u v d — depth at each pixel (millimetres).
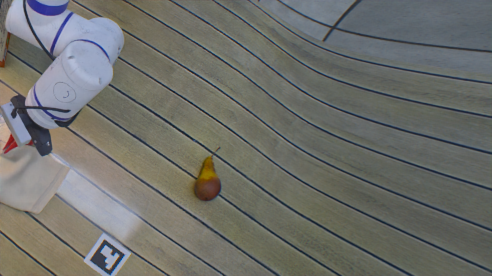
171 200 869
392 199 824
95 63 598
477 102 881
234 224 829
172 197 871
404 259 795
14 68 1013
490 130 864
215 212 846
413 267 792
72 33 689
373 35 1633
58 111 627
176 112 933
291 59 939
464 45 1597
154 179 888
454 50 1593
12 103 780
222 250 814
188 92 945
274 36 965
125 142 923
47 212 890
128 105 950
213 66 959
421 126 867
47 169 918
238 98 926
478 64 1572
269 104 910
